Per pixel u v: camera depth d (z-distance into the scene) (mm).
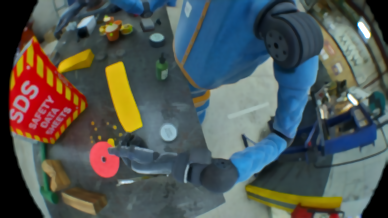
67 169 147
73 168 164
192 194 288
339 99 1916
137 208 210
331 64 2453
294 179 768
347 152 408
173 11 2116
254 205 1072
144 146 301
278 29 126
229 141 1338
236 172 171
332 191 260
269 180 1035
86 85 282
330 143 422
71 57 254
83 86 275
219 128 1360
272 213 975
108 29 320
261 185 1017
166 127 322
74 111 212
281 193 688
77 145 203
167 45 481
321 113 935
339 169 364
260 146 241
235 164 180
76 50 293
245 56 266
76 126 222
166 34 511
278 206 644
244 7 162
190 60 377
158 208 234
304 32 96
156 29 505
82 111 249
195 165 168
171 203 255
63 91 141
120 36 413
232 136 1378
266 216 1023
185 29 335
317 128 764
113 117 294
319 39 97
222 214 928
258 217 995
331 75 2581
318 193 369
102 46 359
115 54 372
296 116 211
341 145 327
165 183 278
